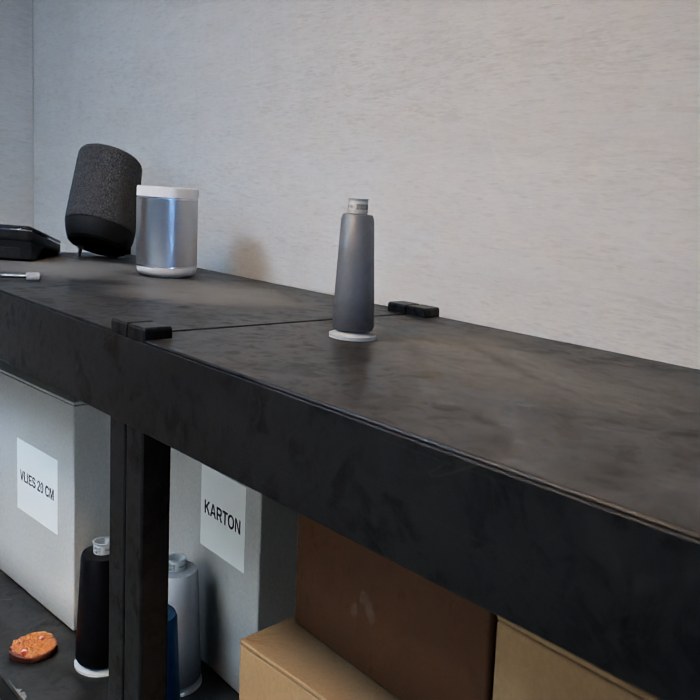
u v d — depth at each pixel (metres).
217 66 1.534
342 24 1.280
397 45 1.197
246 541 1.132
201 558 1.227
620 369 0.839
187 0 1.597
